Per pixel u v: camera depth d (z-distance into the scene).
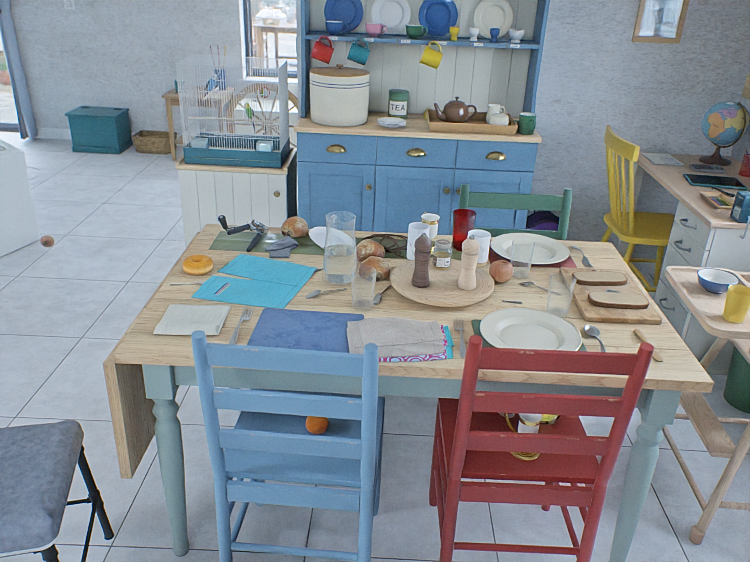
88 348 3.126
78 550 2.106
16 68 5.874
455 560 2.121
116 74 6.010
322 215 3.556
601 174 3.863
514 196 2.551
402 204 3.517
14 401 2.757
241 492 1.775
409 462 2.513
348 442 1.648
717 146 3.612
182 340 1.778
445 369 1.709
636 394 1.592
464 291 2.019
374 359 1.482
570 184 3.893
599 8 3.485
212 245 2.340
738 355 2.837
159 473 2.414
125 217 4.601
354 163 3.420
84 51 5.935
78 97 6.109
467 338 1.844
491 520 2.275
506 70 3.598
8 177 3.904
